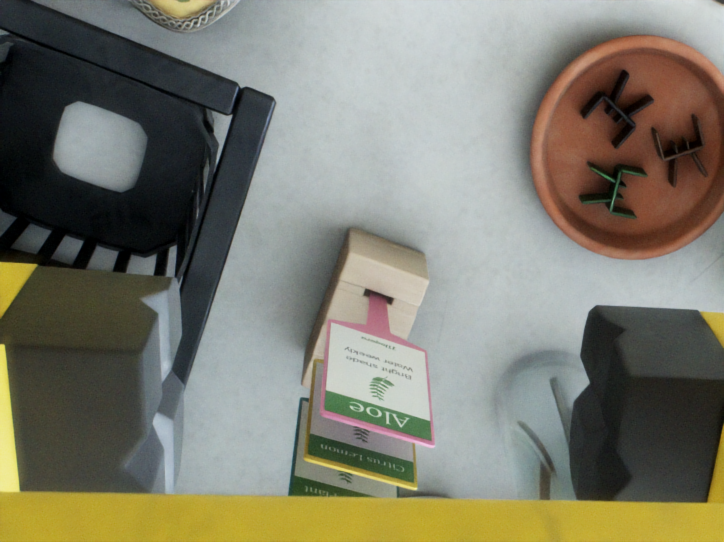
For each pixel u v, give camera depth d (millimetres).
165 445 89
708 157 632
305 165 586
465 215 619
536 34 584
